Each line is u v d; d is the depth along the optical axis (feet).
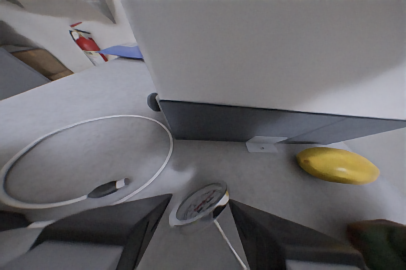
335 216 0.321
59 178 0.296
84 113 0.482
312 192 0.364
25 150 0.330
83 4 2.352
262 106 0.234
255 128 0.342
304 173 0.414
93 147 0.374
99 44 3.072
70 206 0.259
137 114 0.525
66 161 0.330
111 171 0.327
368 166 0.289
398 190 0.416
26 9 2.415
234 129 0.348
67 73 3.660
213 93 0.193
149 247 0.230
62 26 2.695
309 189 0.370
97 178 0.308
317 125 0.325
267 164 0.420
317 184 0.388
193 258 0.227
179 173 0.350
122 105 0.559
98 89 0.635
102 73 0.792
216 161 0.399
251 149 0.457
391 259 0.196
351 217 0.325
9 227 0.209
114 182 0.284
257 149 0.461
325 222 0.307
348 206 0.347
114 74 0.807
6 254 0.201
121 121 0.478
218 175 0.362
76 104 0.517
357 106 0.234
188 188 0.322
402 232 0.207
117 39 2.962
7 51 2.637
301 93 0.195
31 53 2.879
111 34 2.856
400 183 0.434
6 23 2.633
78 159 0.339
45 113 0.452
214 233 0.259
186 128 0.338
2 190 0.258
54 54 3.314
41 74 2.980
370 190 0.400
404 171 0.428
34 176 0.292
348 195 0.374
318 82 0.172
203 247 0.241
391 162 0.457
